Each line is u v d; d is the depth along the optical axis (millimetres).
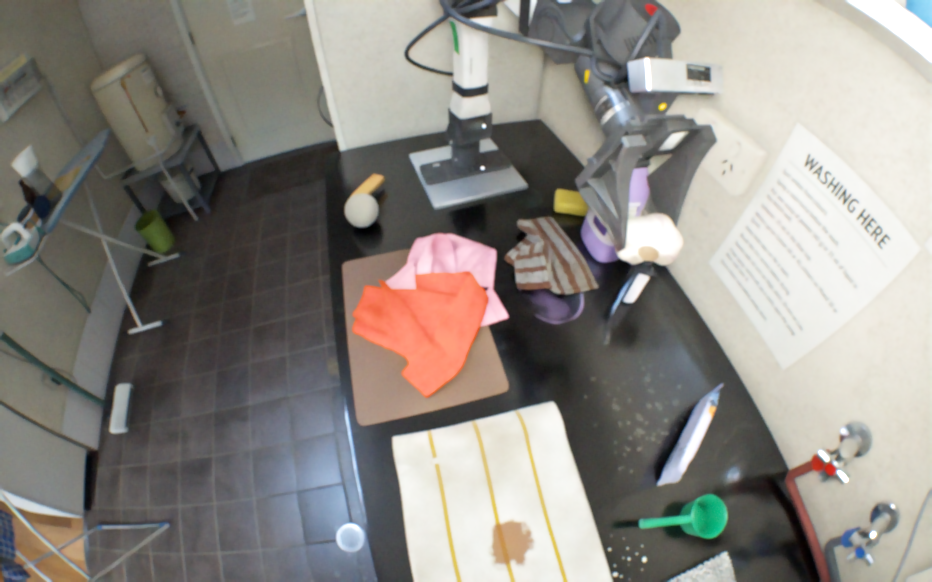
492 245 648
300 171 2327
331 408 1350
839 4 112
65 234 1197
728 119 395
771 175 358
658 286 589
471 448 422
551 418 442
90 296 1353
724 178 410
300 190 2198
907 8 57
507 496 394
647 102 269
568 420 456
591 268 615
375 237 664
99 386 1278
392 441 442
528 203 719
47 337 993
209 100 1956
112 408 1234
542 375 497
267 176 2315
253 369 1444
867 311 256
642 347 519
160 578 852
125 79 1292
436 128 913
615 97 299
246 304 1655
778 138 332
